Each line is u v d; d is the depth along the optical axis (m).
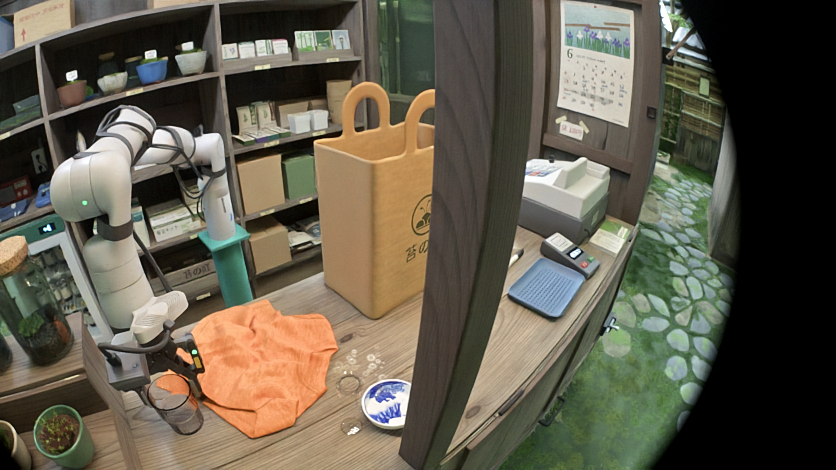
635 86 0.832
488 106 0.189
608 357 1.366
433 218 0.256
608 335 1.498
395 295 0.707
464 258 0.241
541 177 0.935
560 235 0.847
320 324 0.677
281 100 2.162
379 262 0.636
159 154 0.720
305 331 0.665
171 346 0.427
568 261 0.767
